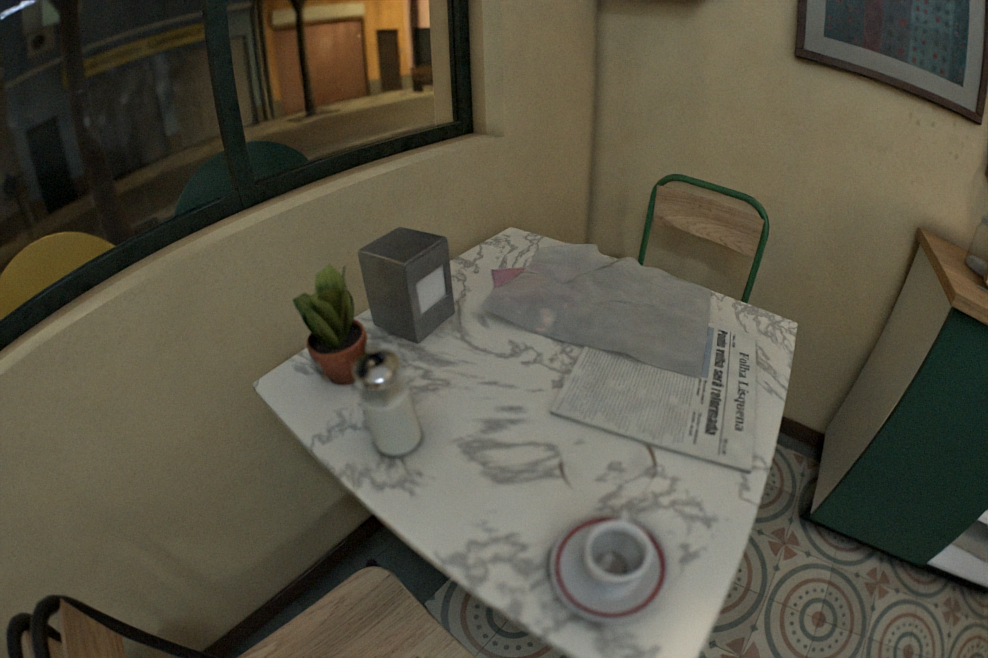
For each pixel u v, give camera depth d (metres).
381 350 0.455
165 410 0.538
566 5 0.966
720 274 1.281
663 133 1.179
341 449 0.499
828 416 1.203
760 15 0.806
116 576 0.469
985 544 0.595
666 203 1.190
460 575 0.371
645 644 0.301
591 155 1.369
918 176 0.717
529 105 1.018
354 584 0.594
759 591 0.893
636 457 0.485
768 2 0.770
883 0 0.548
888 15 0.561
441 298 0.698
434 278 0.665
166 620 0.574
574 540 0.390
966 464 0.562
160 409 0.529
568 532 0.394
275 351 0.698
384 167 0.792
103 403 0.438
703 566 0.361
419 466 0.482
